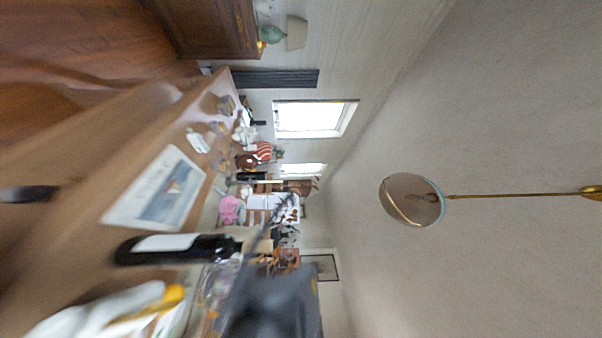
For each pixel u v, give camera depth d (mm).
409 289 2041
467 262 1369
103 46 869
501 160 1129
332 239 5413
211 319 590
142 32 1121
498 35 1119
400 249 2175
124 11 996
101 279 249
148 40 1170
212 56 1489
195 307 492
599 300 793
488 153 1200
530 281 1017
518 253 1065
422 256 1824
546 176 938
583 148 819
